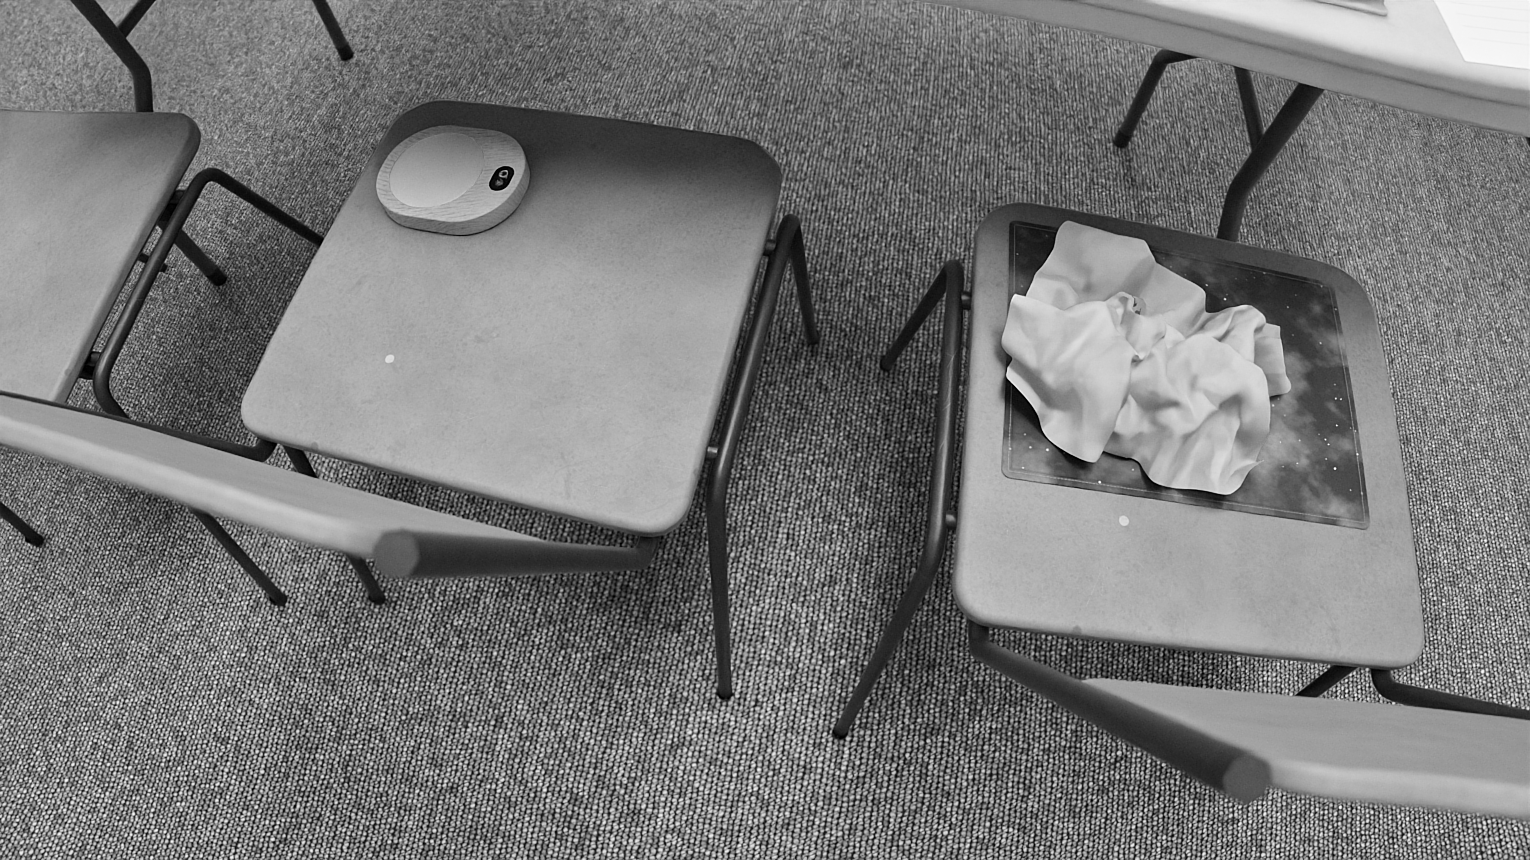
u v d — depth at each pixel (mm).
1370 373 647
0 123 797
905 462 1098
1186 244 700
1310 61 435
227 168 1336
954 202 1273
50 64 1490
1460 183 1321
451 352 658
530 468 617
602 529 1063
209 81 1438
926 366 1155
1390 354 1165
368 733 954
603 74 1396
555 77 1396
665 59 1410
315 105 1391
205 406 1140
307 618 1012
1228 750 219
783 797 929
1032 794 923
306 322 672
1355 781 207
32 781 914
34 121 796
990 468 614
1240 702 354
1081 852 893
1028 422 628
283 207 1292
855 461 1099
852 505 1074
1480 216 1288
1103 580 578
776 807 924
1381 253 1248
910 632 1007
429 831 908
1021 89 1381
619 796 929
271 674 981
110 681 970
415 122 765
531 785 933
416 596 1026
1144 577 578
